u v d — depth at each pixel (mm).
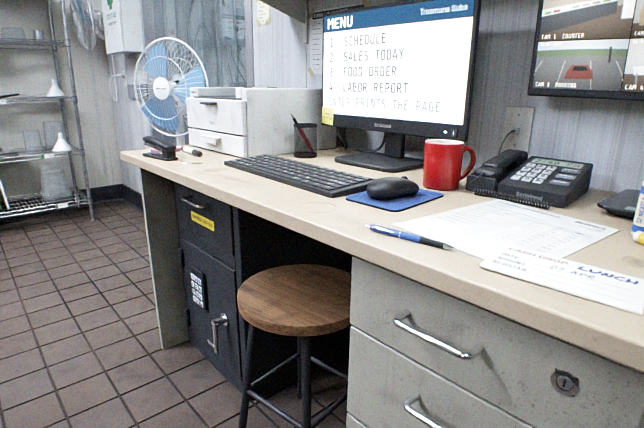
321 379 1406
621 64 763
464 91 916
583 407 419
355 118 1175
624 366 384
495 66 1022
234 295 1218
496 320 477
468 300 463
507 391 483
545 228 625
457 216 678
